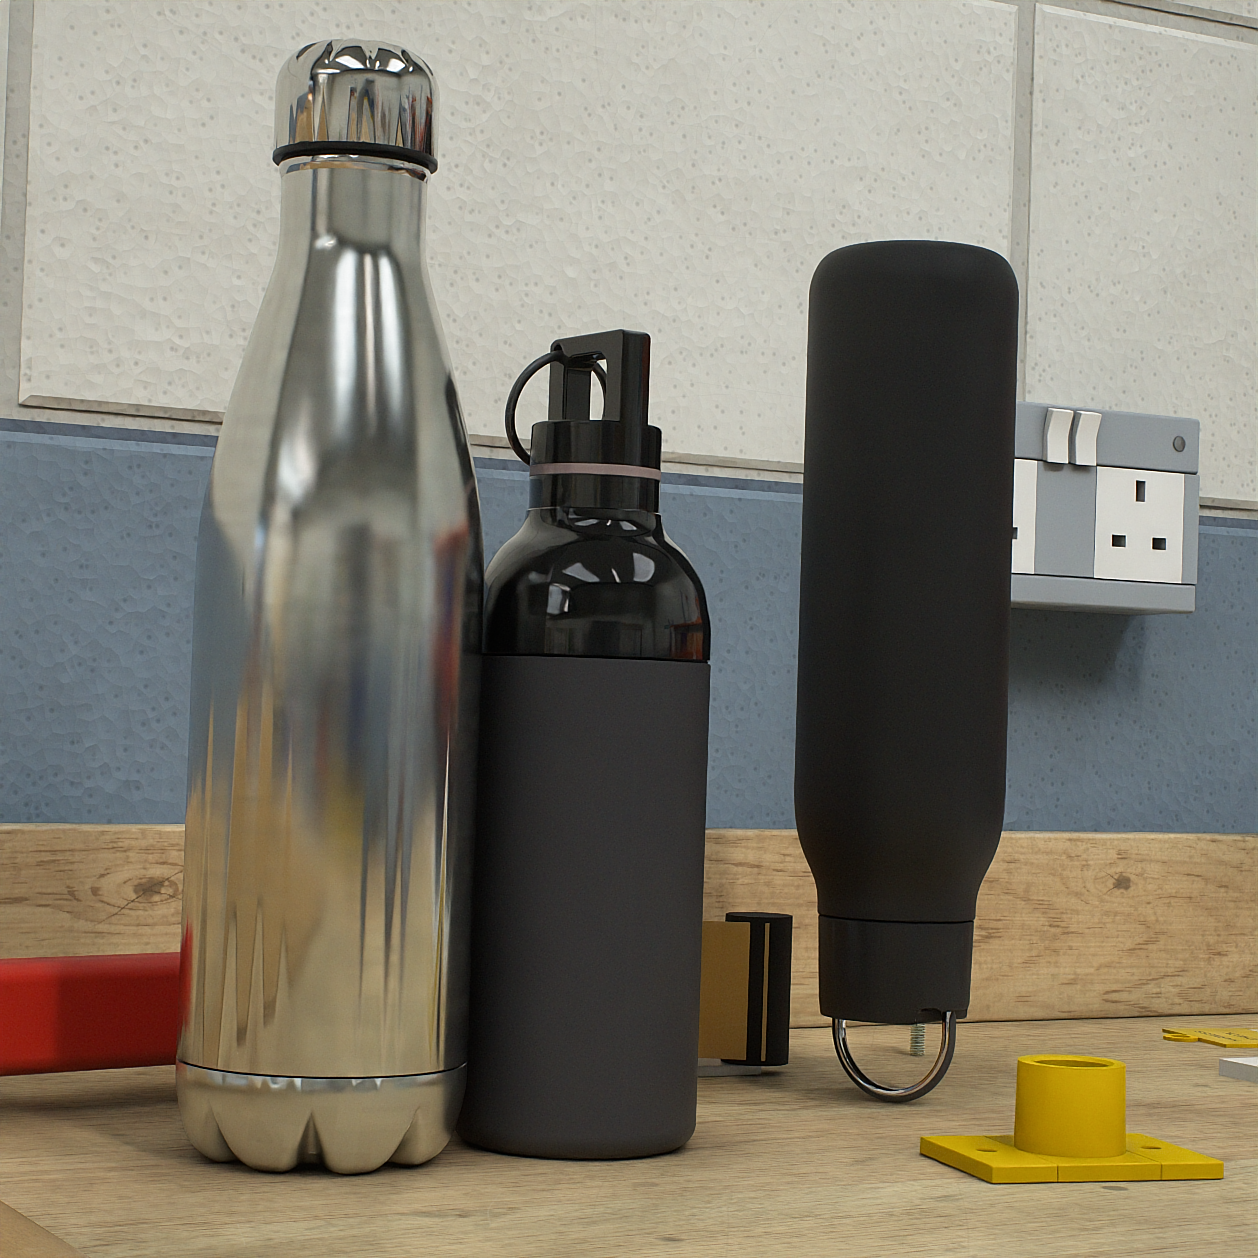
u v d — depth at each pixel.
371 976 0.717
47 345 0.979
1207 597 1.240
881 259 0.874
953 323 0.871
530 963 0.759
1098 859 1.165
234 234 1.014
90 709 0.985
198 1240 0.634
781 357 1.131
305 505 0.719
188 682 1.003
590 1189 0.716
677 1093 0.772
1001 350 0.882
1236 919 1.202
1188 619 1.234
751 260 1.124
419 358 0.739
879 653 0.866
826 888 0.885
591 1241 0.647
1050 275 1.198
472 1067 0.771
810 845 0.885
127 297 0.994
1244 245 1.252
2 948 0.935
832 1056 1.008
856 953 0.875
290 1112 0.714
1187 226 1.235
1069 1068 0.764
